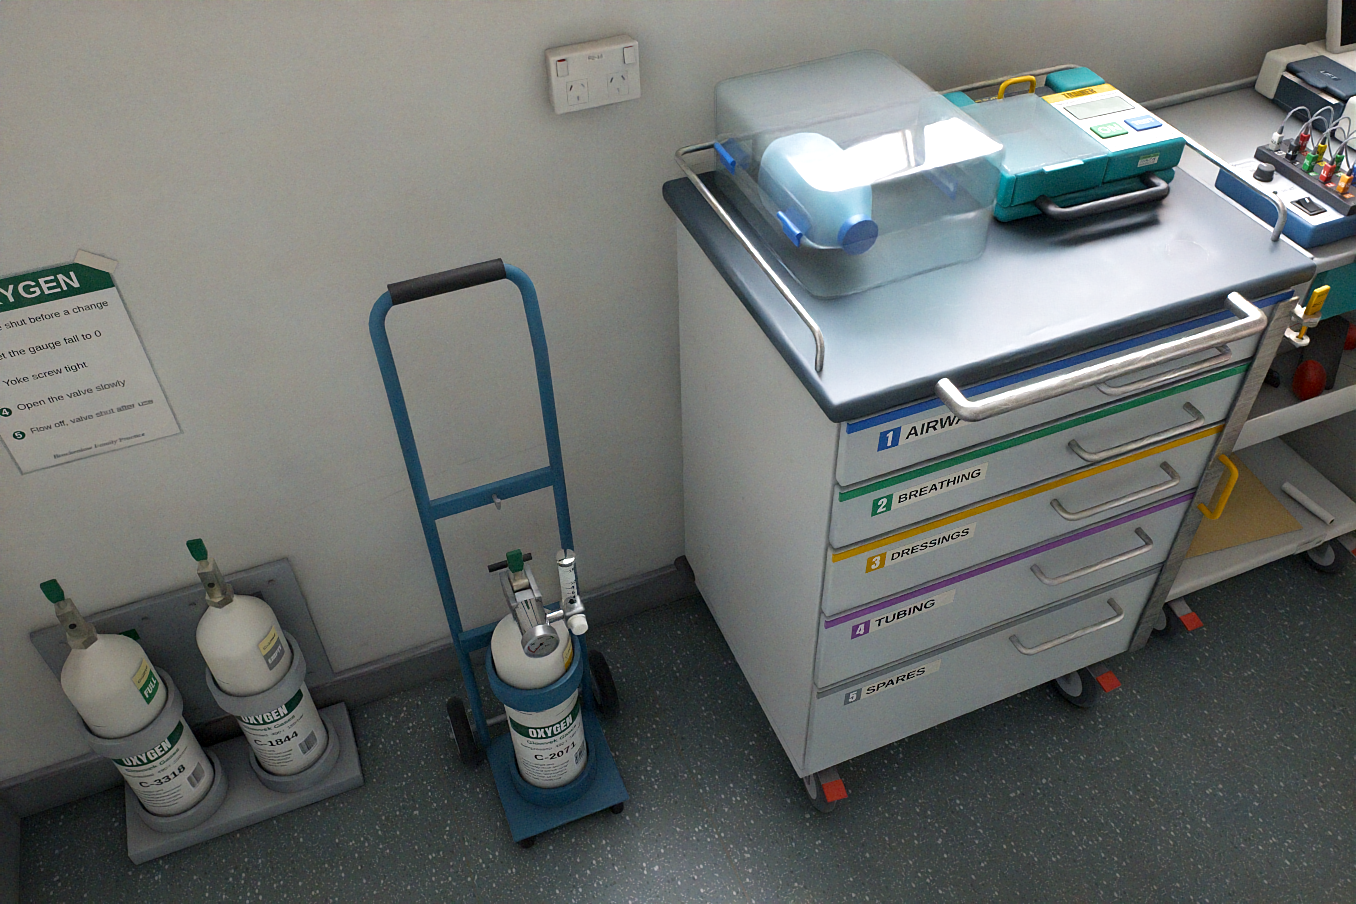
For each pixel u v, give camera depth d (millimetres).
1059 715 2015
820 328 1283
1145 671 2080
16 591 1612
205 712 1903
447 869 1826
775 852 1838
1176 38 1784
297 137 1344
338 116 1347
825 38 1536
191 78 1254
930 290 1333
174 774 1770
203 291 1425
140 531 1628
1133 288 1329
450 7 1314
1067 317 1290
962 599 1560
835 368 1231
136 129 1267
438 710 2046
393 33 1308
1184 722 2000
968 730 1996
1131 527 1614
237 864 1838
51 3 1155
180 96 1262
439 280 1340
